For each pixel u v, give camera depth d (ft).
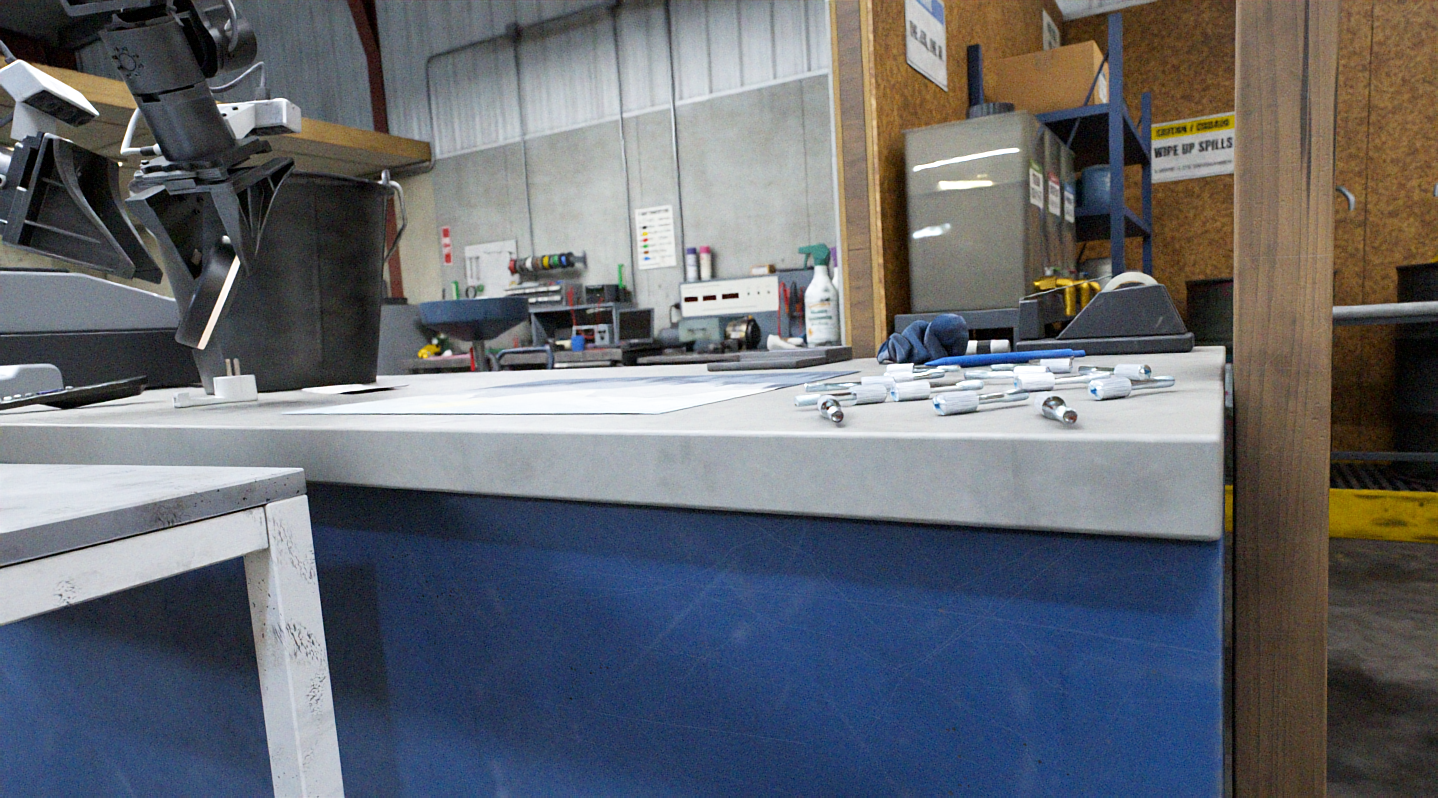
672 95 17.812
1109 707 1.130
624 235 18.948
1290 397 1.485
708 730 1.468
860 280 6.832
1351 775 5.690
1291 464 1.497
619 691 1.558
